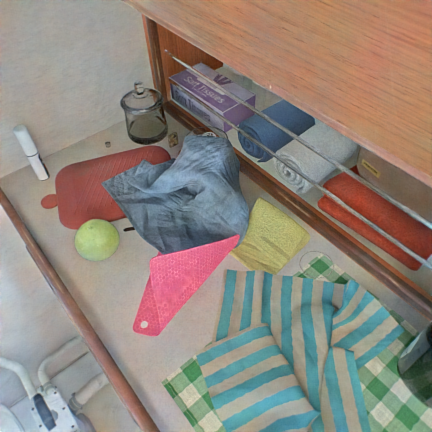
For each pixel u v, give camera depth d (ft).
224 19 0.976
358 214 2.149
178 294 2.050
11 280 3.480
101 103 3.002
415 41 0.538
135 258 2.362
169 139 2.938
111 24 2.687
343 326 2.033
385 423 1.766
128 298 2.192
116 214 2.519
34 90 2.614
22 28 2.352
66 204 2.570
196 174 2.297
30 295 3.748
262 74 1.119
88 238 2.196
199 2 1.002
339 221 2.353
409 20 0.513
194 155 2.342
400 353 1.962
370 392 1.850
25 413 4.572
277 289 2.200
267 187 2.561
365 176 2.211
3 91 2.493
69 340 4.282
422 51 0.545
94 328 2.083
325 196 2.395
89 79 2.821
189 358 1.971
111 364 1.831
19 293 3.639
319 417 1.761
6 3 2.227
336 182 2.295
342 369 1.860
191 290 2.101
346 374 1.853
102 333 2.064
